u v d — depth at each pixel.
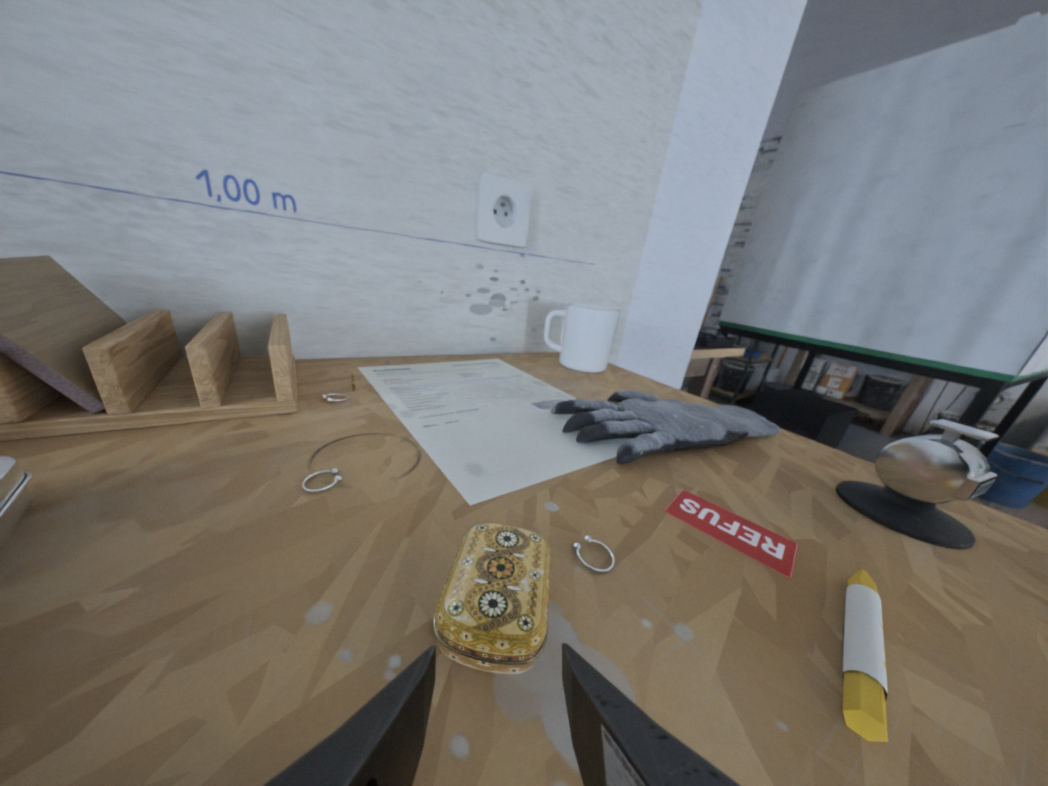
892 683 0.139
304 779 0.055
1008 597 0.190
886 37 2.069
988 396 1.153
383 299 0.457
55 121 0.280
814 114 1.464
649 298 0.725
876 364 1.376
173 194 0.327
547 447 0.289
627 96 0.525
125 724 0.102
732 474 0.283
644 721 0.069
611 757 0.066
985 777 0.114
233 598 0.139
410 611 0.143
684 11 0.519
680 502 0.237
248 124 0.334
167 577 0.145
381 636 0.132
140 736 0.100
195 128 0.318
